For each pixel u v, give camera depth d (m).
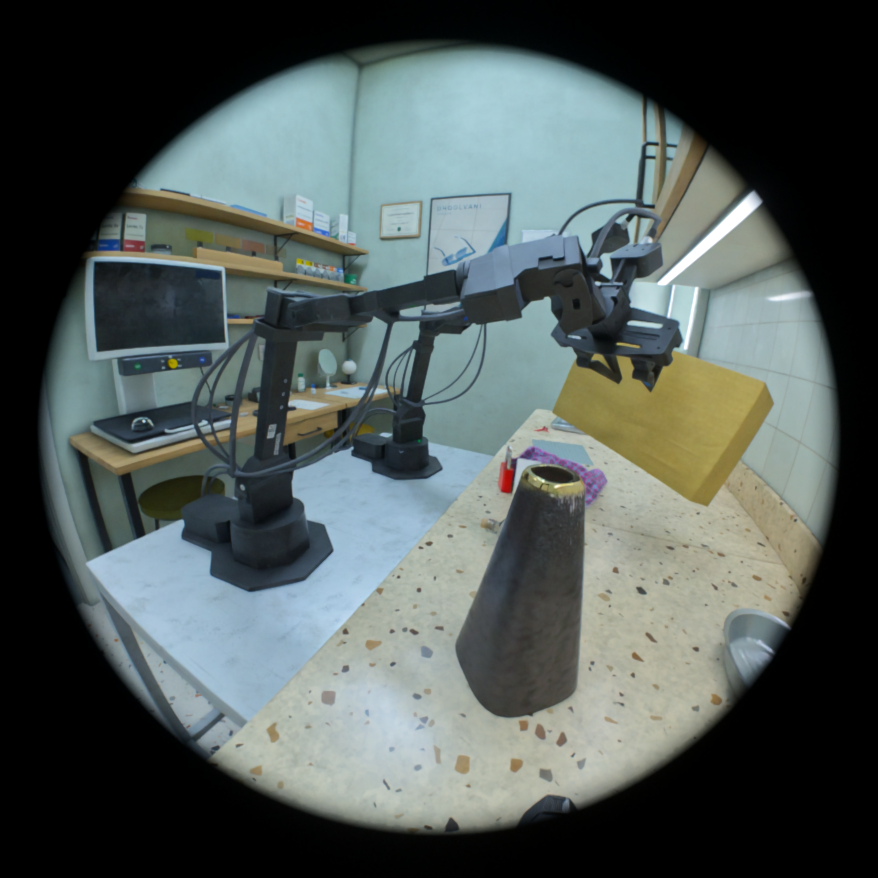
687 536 0.518
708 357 1.019
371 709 0.249
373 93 1.965
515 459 0.688
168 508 1.193
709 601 0.376
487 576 0.272
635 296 1.727
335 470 0.959
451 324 0.786
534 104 1.646
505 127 1.743
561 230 0.535
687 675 0.280
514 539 0.243
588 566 0.441
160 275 1.006
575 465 0.647
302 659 0.404
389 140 2.018
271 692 0.356
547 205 1.779
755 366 0.681
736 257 0.638
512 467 0.635
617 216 0.342
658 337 0.336
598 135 1.576
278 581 0.520
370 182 2.144
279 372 0.481
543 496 0.226
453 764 0.213
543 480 0.229
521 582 0.236
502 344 2.078
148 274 0.970
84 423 1.140
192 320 1.144
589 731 0.236
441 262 2.088
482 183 1.880
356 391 2.188
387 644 0.311
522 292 0.332
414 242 2.135
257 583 0.510
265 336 0.418
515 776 0.205
